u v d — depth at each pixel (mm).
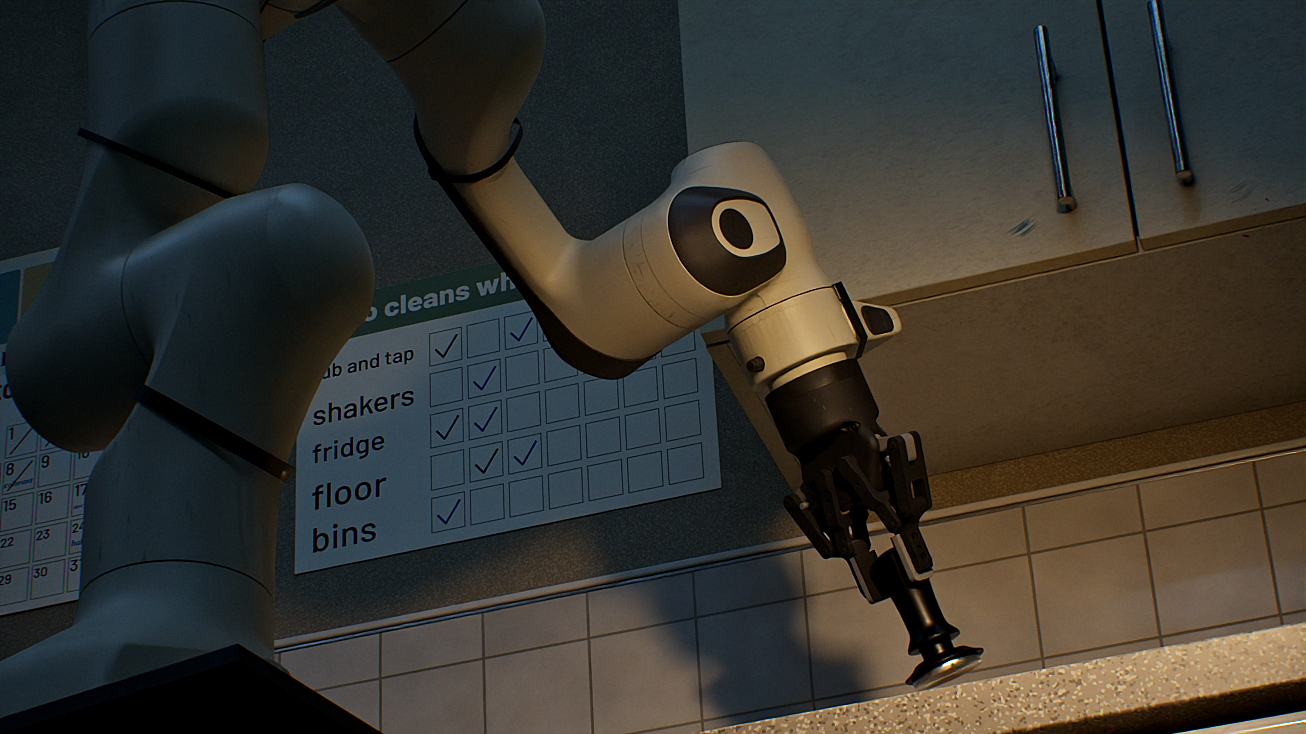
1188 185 2343
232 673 1434
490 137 2113
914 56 2487
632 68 2968
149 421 1697
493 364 2845
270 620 1685
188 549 1658
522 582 2718
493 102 2077
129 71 1819
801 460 2242
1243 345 2475
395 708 2685
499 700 2655
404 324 2902
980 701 1830
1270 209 2309
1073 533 2557
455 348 2868
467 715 2658
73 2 3260
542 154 2952
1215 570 2499
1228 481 2534
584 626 2665
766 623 2608
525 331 2852
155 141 1804
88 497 1707
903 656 2551
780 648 2592
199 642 1605
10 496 2951
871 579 2220
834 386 2195
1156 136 2374
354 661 2723
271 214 1717
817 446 2222
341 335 1741
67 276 1792
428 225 2953
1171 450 2576
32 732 1479
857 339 2228
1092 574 2532
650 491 2721
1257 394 2545
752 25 2557
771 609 2613
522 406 2811
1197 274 2379
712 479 2706
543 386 2814
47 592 2879
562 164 2938
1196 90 2383
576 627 2667
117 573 1655
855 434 2195
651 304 2151
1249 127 2351
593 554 2709
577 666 2647
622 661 2635
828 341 2196
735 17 2567
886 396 2517
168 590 1638
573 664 2649
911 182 2427
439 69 2060
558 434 2783
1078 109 2410
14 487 2955
